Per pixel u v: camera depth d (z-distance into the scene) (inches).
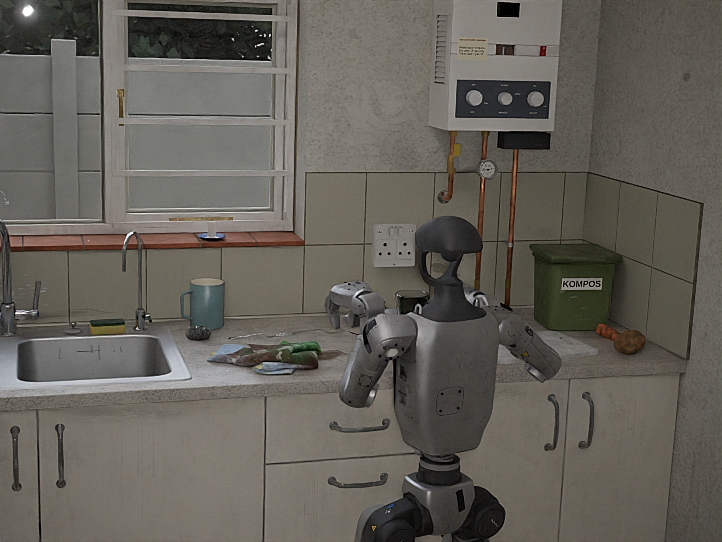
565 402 112.13
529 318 128.90
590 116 131.78
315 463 106.09
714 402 109.70
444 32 121.26
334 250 126.08
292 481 105.81
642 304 121.39
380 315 91.02
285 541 106.83
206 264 122.43
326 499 107.13
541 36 121.43
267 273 124.50
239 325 121.68
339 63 122.43
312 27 120.85
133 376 116.72
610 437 114.36
